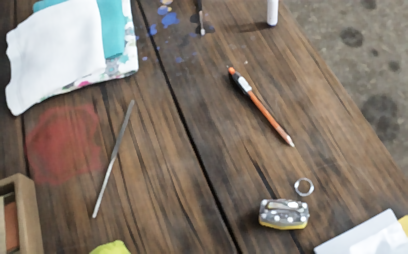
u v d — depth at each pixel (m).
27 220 0.364
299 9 1.739
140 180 0.425
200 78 0.515
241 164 0.441
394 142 1.339
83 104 0.486
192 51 0.543
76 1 0.557
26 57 0.521
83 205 0.403
